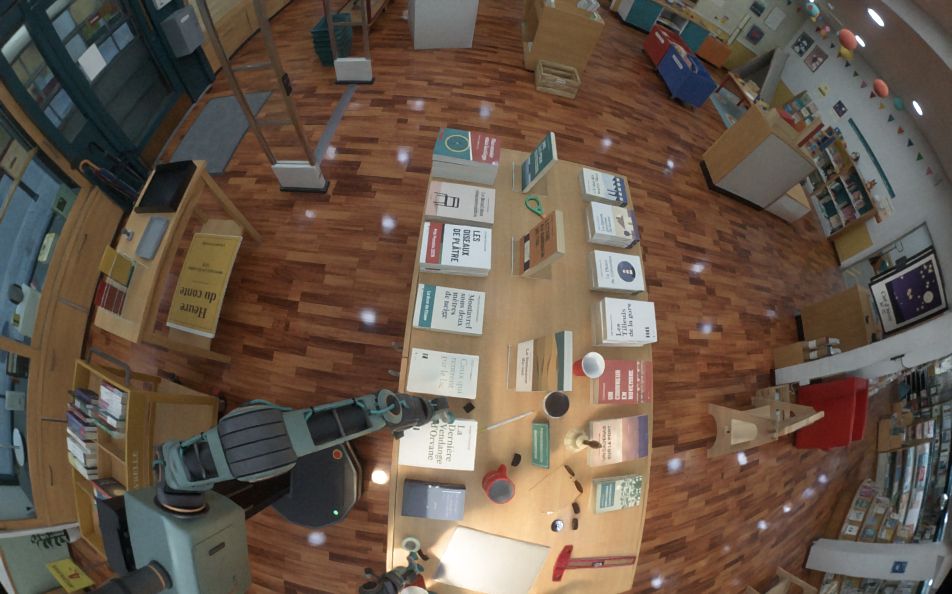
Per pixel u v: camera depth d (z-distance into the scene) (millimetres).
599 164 2427
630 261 1091
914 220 1230
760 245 2512
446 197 1099
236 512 472
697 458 1665
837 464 1701
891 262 3141
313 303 1722
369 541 1293
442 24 2497
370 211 1978
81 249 1134
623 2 3850
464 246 993
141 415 702
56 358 853
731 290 2210
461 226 1017
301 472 1178
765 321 2171
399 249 1913
